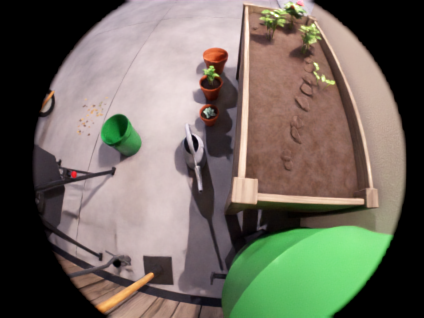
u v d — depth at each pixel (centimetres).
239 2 210.7
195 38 169.7
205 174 120.4
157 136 129.6
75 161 123.6
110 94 145.2
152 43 169.6
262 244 48.3
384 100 41.1
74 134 132.2
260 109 59.4
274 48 71.4
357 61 53.1
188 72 150.4
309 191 50.5
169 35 174.0
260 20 81.3
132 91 144.9
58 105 146.3
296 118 57.9
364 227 49.0
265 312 19.7
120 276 96.9
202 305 93.3
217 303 93.9
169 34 174.8
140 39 174.8
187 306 85.9
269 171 52.5
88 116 138.0
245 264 43.1
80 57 175.2
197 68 152.1
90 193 115.3
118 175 120.0
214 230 109.0
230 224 110.2
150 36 175.7
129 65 157.8
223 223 110.4
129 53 165.6
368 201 41.9
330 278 16.6
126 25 194.2
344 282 14.2
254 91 62.0
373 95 47.0
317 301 14.5
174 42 168.0
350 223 58.3
